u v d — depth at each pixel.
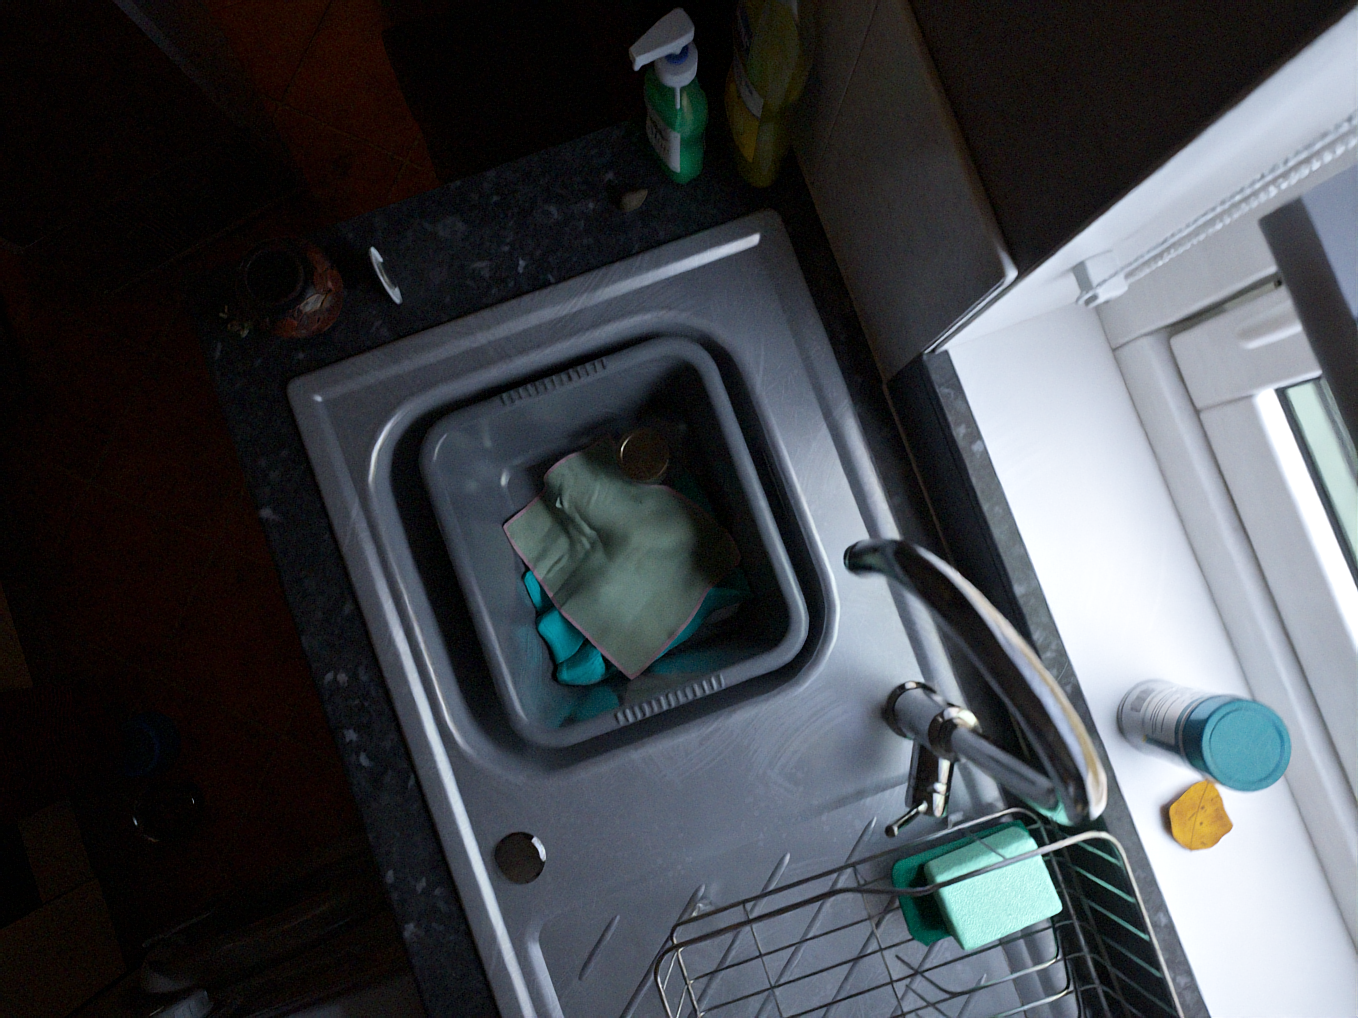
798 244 0.733
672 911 0.707
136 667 1.614
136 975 1.094
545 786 0.705
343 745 0.706
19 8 1.042
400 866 0.700
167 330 1.655
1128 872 0.571
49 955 1.294
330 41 1.690
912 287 0.597
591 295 0.728
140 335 1.652
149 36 1.171
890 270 0.626
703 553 0.859
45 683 1.551
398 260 0.732
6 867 1.274
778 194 0.736
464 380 0.728
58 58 1.129
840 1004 0.702
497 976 0.690
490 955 0.691
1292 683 0.569
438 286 0.731
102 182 1.364
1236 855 0.600
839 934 0.705
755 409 0.733
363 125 1.679
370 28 1.692
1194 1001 0.592
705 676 0.723
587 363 0.735
